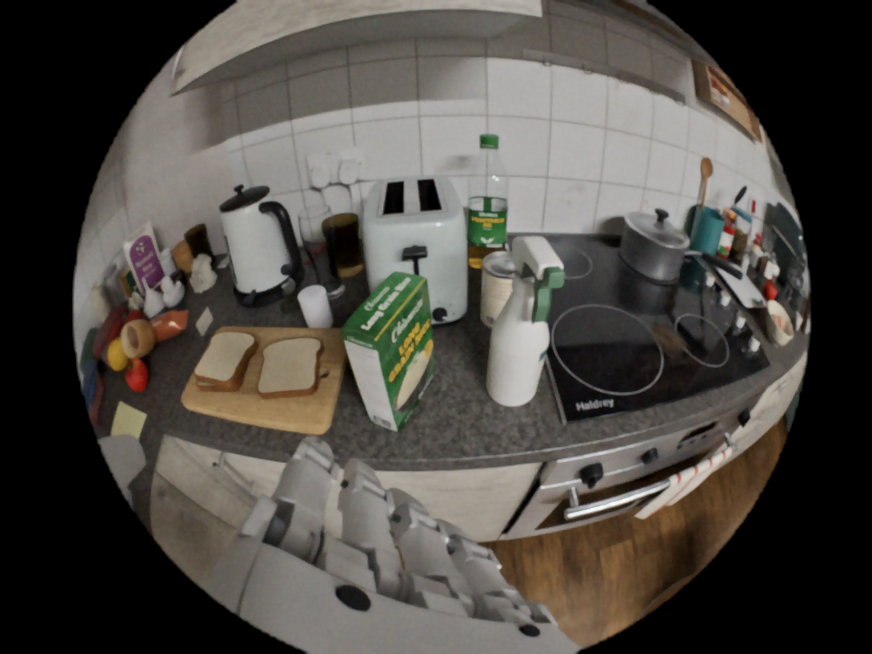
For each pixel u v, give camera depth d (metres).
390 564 0.055
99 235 0.518
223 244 0.832
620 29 0.457
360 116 0.648
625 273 0.681
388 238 0.463
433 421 0.433
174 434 0.399
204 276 0.693
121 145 0.489
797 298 0.595
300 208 0.782
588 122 0.653
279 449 0.390
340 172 0.698
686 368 0.456
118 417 0.363
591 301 0.607
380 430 0.422
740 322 0.510
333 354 0.509
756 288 0.644
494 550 0.963
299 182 0.737
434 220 0.463
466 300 0.571
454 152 0.715
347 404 0.455
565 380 0.467
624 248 0.699
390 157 0.717
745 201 0.723
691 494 0.954
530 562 0.904
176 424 0.395
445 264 0.494
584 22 0.469
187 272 0.778
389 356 0.341
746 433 0.667
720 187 0.713
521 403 0.442
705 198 0.748
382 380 0.348
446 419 0.435
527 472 0.488
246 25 0.241
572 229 0.842
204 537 0.437
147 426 0.375
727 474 0.944
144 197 0.676
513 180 0.759
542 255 0.300
